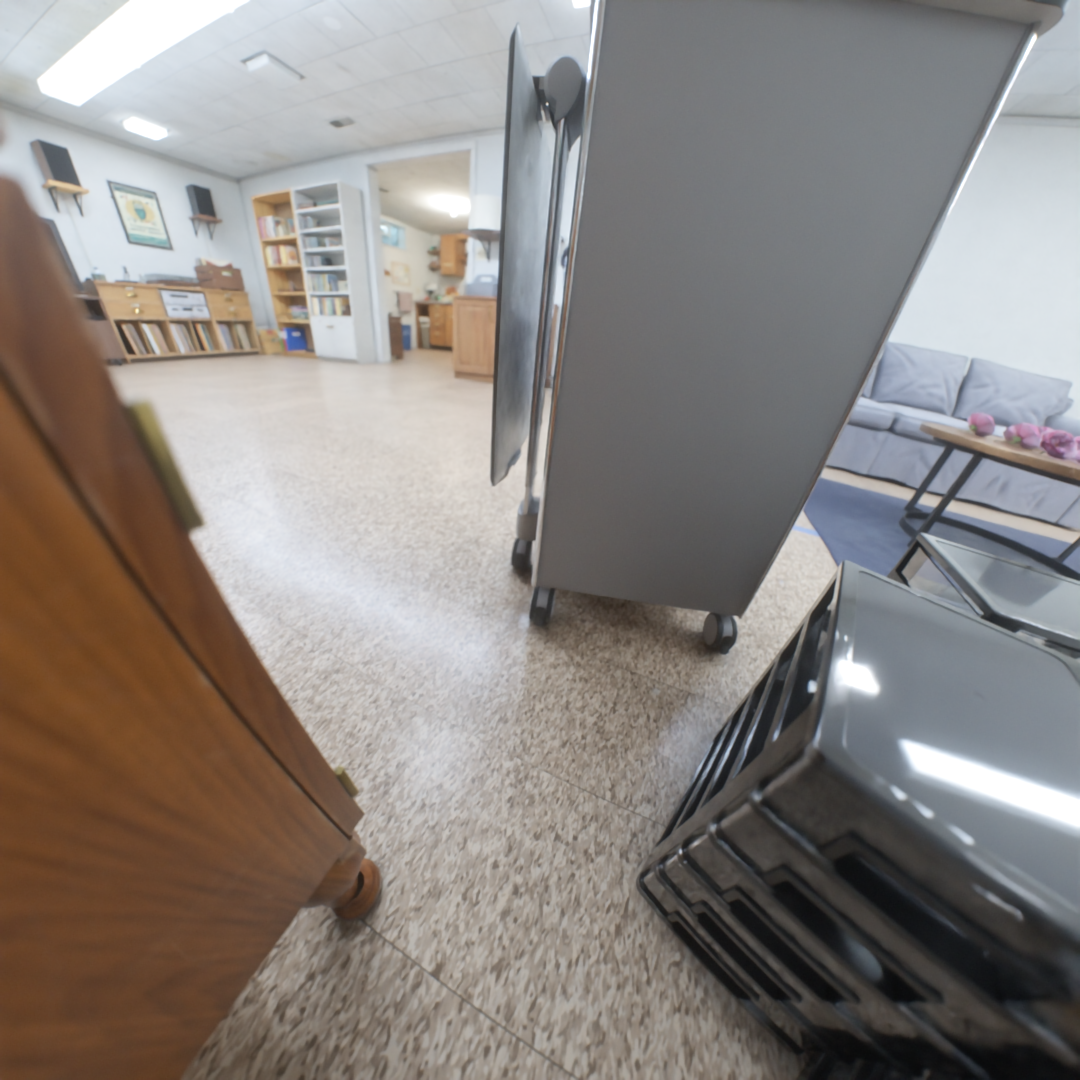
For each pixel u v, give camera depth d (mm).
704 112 295
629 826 395
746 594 600
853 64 259
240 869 147
